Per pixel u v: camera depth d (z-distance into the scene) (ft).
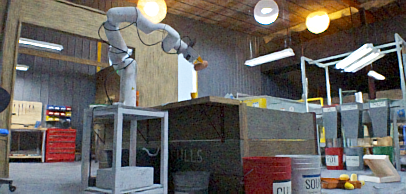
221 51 44.215
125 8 5.340
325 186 9.187
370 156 10.789
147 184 5.332
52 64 27.613
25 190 9.072
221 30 44.842
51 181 11.634
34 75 26.395
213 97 5.966
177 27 38.853
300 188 6.048
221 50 44.245
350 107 15.304
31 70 26.267
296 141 7.807
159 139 8.706
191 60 6.143
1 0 13.019
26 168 17.673
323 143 21.808
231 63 45.441
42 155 23.899
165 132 5.615
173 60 19.560
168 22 37.919
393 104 14.357
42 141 25.944
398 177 9.967
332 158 15.502
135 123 6.254
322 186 9.215
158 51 18.818
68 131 25.923
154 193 5.230
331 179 9.971
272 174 5.331
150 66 18.244
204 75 41.094
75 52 29.216
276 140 7.190
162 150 5.567
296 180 6.093
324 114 16.372
